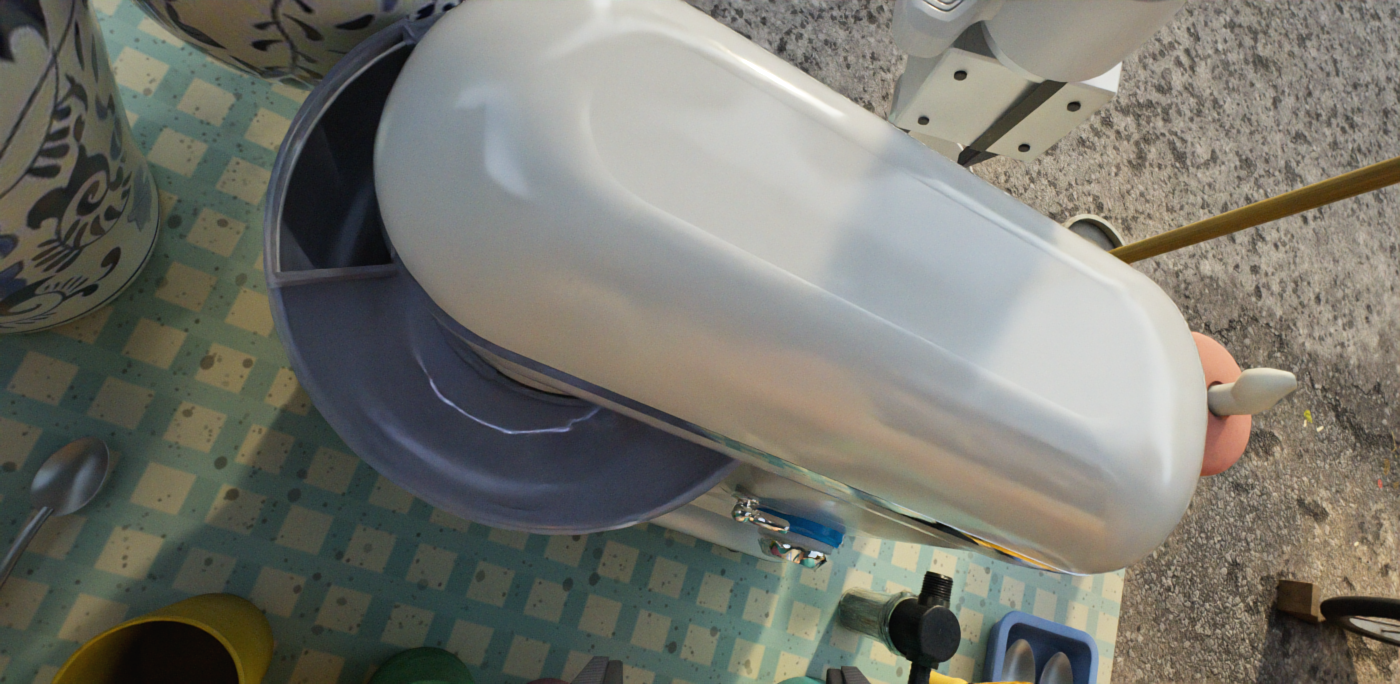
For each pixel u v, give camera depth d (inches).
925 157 8.77
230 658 15.45
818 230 7.91
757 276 7.55
